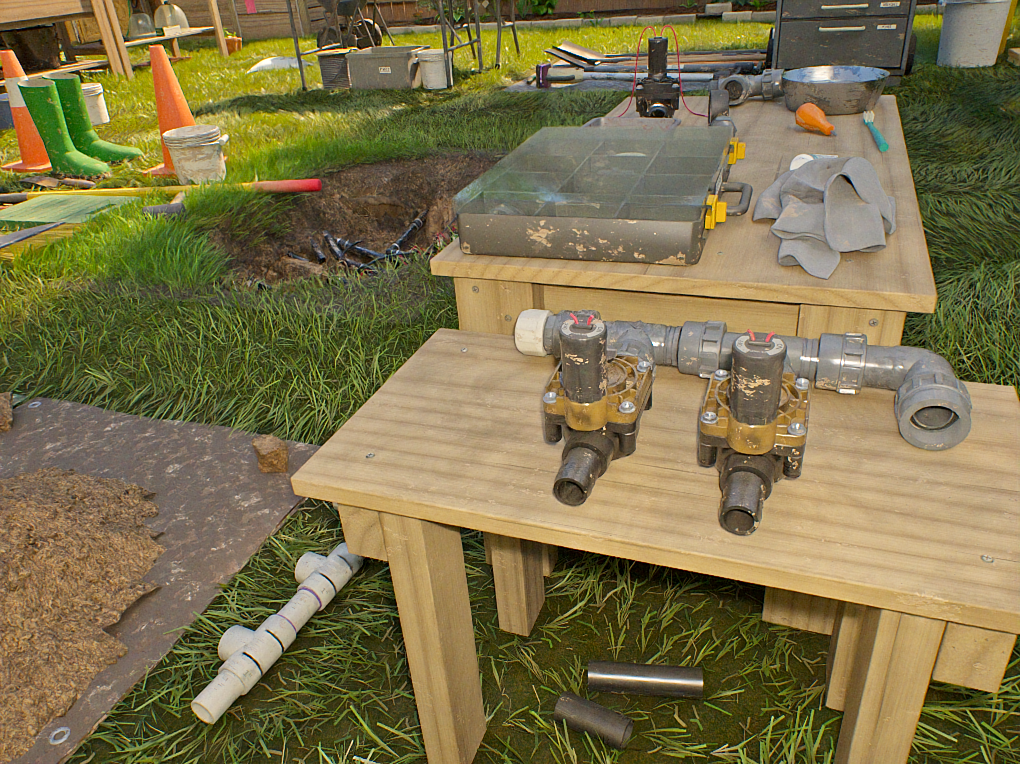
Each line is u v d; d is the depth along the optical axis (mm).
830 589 491
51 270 2138
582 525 547
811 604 887
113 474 1282
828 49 3600
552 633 913
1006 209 2093
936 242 1893
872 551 505
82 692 896
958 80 3645
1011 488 549
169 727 854
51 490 1141
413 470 618
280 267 2669
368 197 2993
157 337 1664
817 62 3641
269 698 879
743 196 860
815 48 3616
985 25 3779
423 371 759
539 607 958
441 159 3090
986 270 1715
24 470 1309
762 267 745
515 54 5419
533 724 801
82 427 1420
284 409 1436
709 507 554
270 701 875
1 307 1978
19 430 1426
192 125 3051
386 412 697
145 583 1035
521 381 729
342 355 1604
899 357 630
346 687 880
